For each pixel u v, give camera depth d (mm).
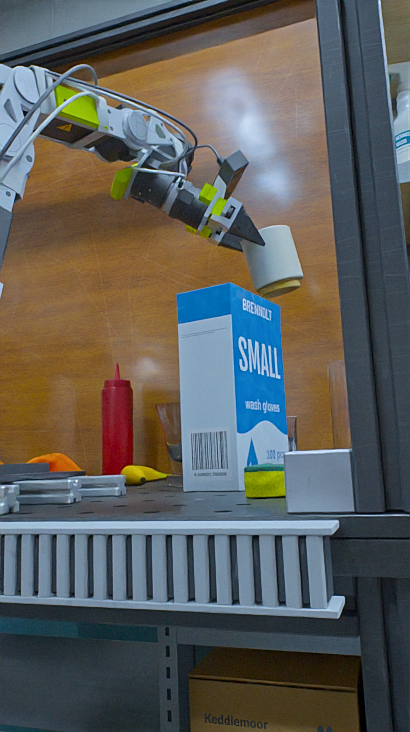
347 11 372
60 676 1763
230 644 1063
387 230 334
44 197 1241
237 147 1106
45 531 344
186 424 609
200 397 603
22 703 1790
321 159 1047
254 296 646
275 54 1108
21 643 1822
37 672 1789
